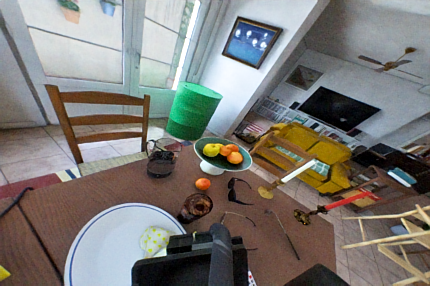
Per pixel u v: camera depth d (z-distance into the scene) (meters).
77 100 0.606
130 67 1.556
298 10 1.423
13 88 1.117
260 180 0.834
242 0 1.633
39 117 1.360
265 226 0.583
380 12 1.840
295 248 0.548
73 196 0.431
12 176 0.985
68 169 1.156
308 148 2.601
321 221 0.727
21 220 0.349
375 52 2.873
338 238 1.581
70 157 1.254
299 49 4.016
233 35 1.803
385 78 3.683
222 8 1.712
